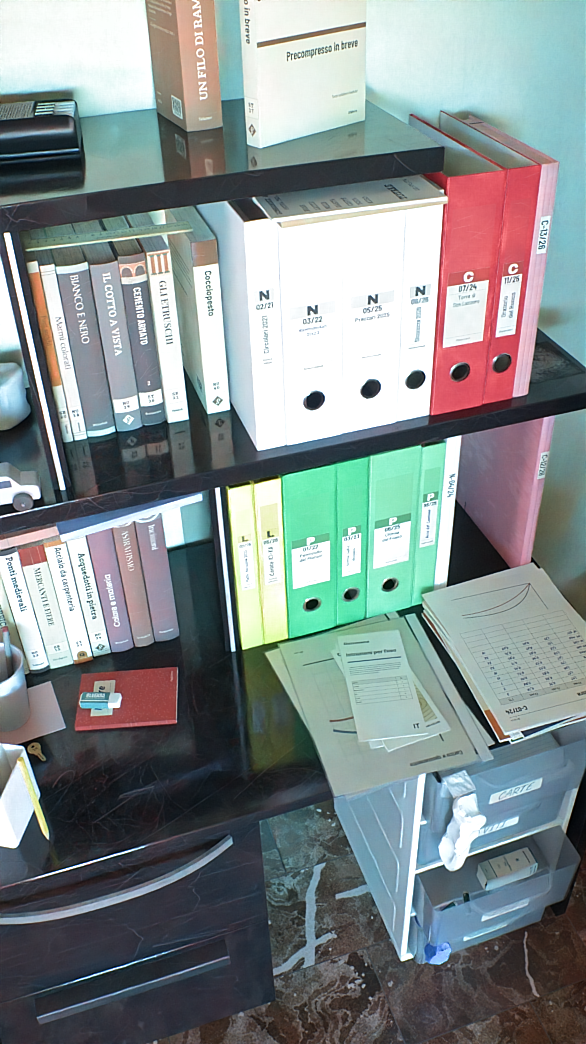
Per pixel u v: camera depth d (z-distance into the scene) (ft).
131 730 4.386
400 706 4.429
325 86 3.528
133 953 4.495
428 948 5.318
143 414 4.230
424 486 4.520
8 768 3.995
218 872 4.305
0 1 3.575
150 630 4.787
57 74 3.801
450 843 4.610
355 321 3.840
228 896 4.458
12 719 4.341
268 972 5.061
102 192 3.127
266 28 3.233
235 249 3.648
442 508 4.661
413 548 4.746
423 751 4.235
